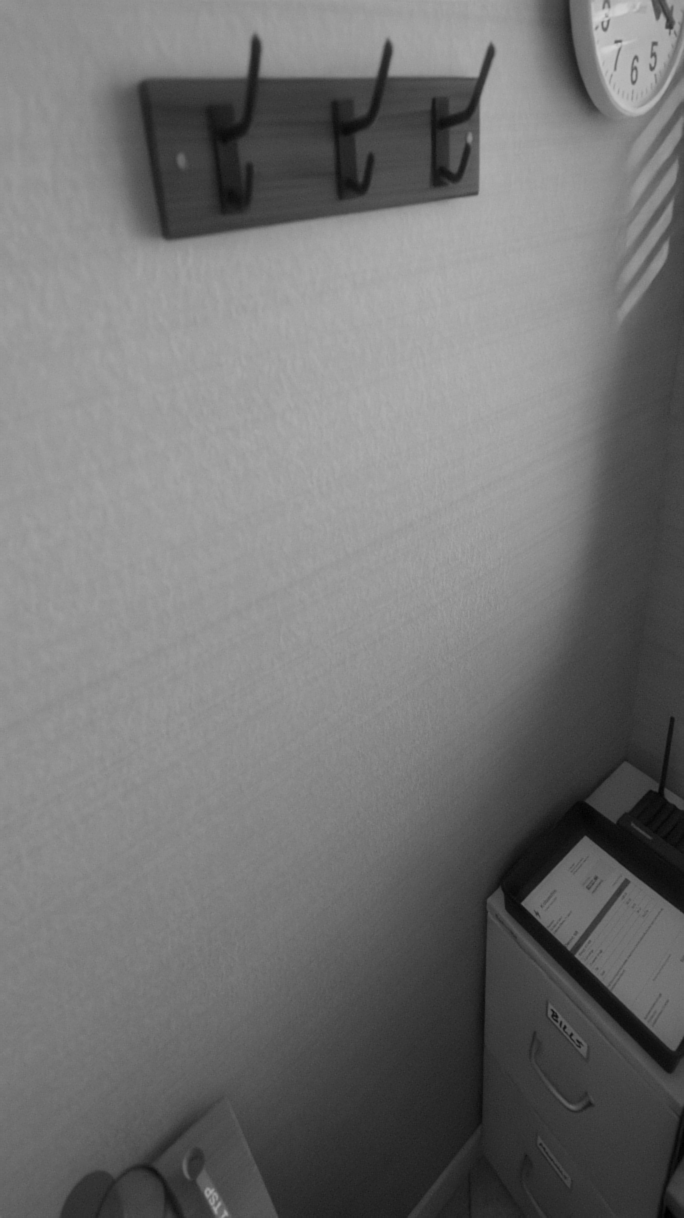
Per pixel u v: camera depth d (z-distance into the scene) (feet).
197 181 1.690
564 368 2.997
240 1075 2.857
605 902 3.652
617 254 3.025
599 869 3.826
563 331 2.920
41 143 1.504
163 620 2.028
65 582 1.804
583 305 2.963
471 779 3.426
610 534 3.678
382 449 2.419
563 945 3.309
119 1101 2.443
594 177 2.776
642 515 3.862
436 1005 3.842
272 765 2.487
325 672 2.536
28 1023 2.102
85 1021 2.245
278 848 2.630
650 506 3.897
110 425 1.770
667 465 3.848
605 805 4.228
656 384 3.563
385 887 3.184
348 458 2.327
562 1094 3.631
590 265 2.918
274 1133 3.137
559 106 2.533
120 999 2.317
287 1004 2.936
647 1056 3.026
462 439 2.683
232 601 2.173
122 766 2.073
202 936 2.491
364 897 3.095
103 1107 2.401
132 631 1.971
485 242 2.474
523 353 2.785
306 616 2.398
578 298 2.926
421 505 2.632
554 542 3.331
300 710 2.505
